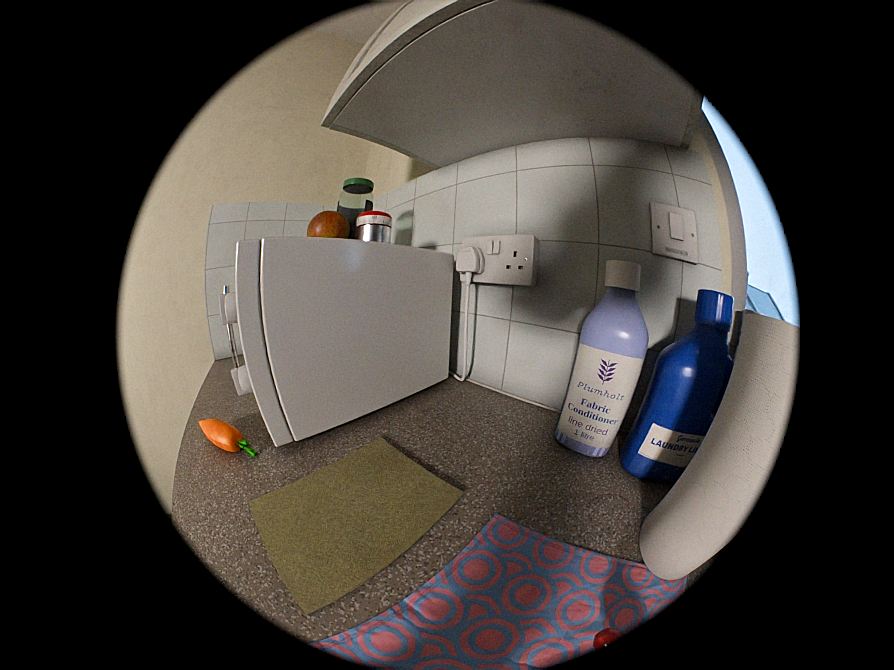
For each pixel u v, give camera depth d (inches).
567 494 6.72
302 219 20.82
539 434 11.24
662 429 5.65
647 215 7.56
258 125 8.29
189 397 9.97
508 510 6.35
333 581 2.32
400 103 7.02
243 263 4.94
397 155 20.41
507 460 9.30
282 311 6.86
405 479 7.64
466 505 6.68
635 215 8.10
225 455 4.95
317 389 8.76
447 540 5.01
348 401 10.34
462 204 15.79
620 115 4.62
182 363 9.33
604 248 10.00
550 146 10.01
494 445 10.46
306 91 10.06
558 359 13.22
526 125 8.82
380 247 10.20
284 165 15.35
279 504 4.33
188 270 8.86
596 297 10.97
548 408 13.92
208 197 7.98
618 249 9.43
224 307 5.47
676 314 7.61
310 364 8.33
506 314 15.23
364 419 11.74
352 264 9.18
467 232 16.04
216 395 8.87
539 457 9.35
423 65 4.01
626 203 8.24
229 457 5.02
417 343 13.91
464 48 2.88
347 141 20.95
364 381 11.06
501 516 6.06
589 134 7.71
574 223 10.82
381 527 5.07
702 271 5.82
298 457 7.38
